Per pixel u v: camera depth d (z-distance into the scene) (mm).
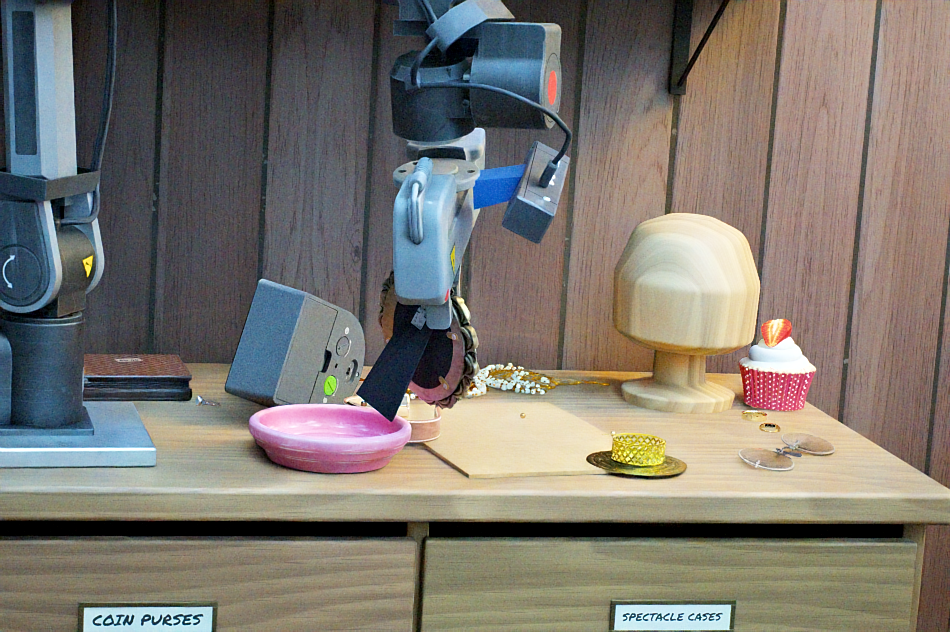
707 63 2007
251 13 1912
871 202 2066
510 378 1953
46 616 1515
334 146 1949
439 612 1574
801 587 1630
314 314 1715
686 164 2020
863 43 2035
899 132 2059
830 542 1631
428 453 1654
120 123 1906
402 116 1473
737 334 1836
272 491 1521
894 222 2074
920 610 2154
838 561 1633
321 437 1555
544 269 2010
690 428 1803
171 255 1936
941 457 2129
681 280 1819
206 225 1938
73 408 1592
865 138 2054
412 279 1436
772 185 2042
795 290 2066
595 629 1602
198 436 1664
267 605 1546
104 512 1498
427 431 1671
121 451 1549
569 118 1989
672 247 1831
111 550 1516
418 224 1417
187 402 1783
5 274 1552
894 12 2036
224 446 1636
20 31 1540
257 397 1700
